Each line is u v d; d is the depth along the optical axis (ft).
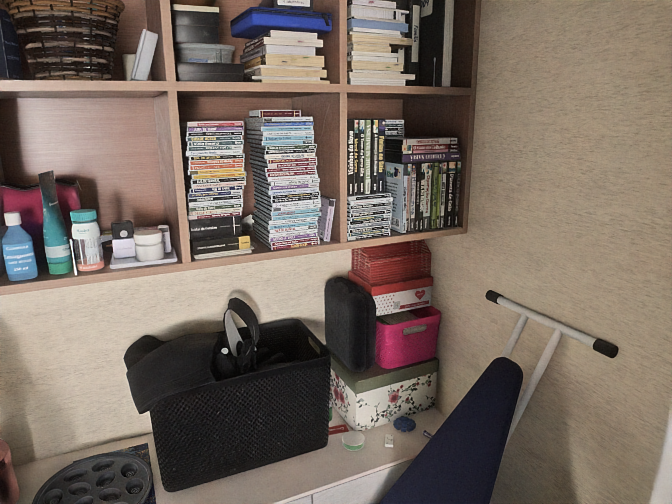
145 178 4.190
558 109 3.406
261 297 4.946
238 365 4.189
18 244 3.013
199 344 4.040
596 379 3.374
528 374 3.973
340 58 3.561
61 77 2.972
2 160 3.705
